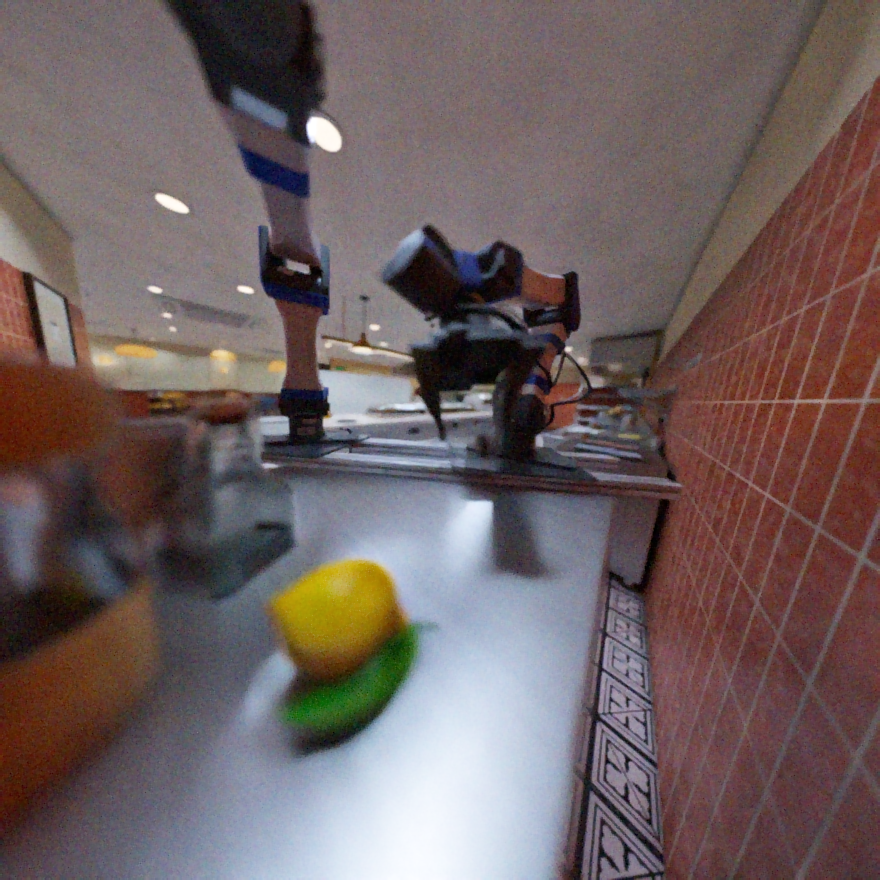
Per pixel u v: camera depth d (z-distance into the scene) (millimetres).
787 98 594
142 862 62
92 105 747
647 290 1803
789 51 570
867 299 262
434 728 90
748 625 346
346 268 1676
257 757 81
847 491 241
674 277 1602
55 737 72
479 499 290
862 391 246
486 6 524
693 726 438
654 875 430
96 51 624
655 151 809
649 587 993
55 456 69
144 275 1931
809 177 425
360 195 1045
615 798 512
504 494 309
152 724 87
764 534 352
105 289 2268
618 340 3054
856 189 310
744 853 275
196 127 798
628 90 654
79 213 1239
